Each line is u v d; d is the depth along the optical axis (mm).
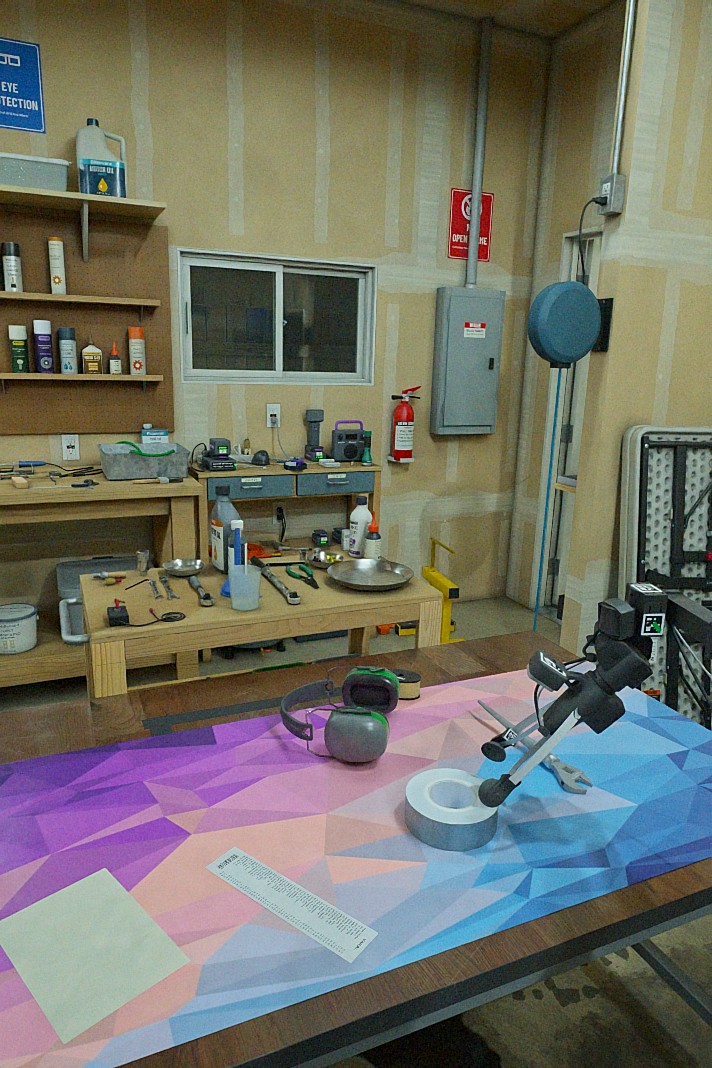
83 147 2790
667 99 2334
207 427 3424
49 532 3247
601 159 3415
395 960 826
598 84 3397
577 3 3291
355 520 2035
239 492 3208
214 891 924
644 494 2506
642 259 2446
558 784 1179
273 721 1354
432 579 3592
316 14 3186
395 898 921
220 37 3054
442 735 1322
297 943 846
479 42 3517
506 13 3405
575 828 1069
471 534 4195
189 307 3309
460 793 1100
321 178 3364
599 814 1104
